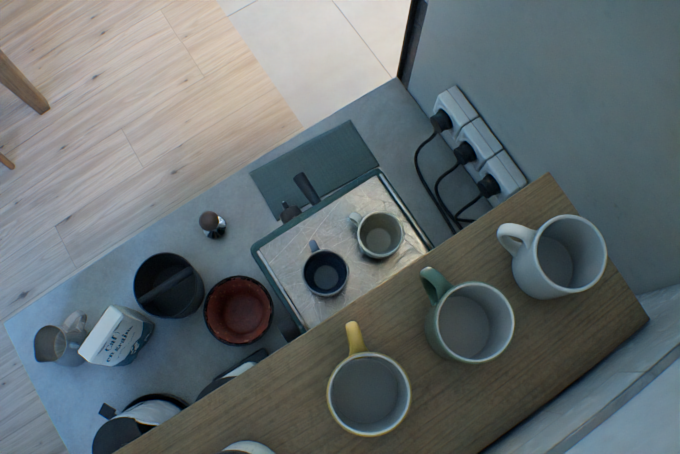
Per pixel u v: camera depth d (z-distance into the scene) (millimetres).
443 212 1250
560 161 902
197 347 1194
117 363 1104
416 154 1250
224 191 1267
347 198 941
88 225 2183
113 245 2166
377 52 2341
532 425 642
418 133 1296
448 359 644
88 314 1207
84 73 2326
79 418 1158
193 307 1155
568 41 712
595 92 722
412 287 701
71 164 2237
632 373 572
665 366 536
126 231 2178
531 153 974
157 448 658
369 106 1310
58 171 2231
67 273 2141
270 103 2291
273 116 2279
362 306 696
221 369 1184
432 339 632
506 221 719
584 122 783
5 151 2252
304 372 679
